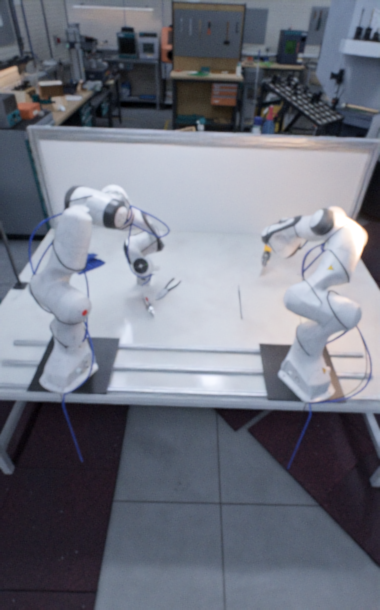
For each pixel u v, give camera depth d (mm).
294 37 7164
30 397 1402
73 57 5068
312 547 1632
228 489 1817
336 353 1538
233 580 1531
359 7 3304
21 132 2943
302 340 1294
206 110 6836
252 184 2146
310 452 1958
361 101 3616
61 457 1898
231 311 1759
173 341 1593
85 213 1145
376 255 3536
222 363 1504
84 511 1702
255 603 1474
